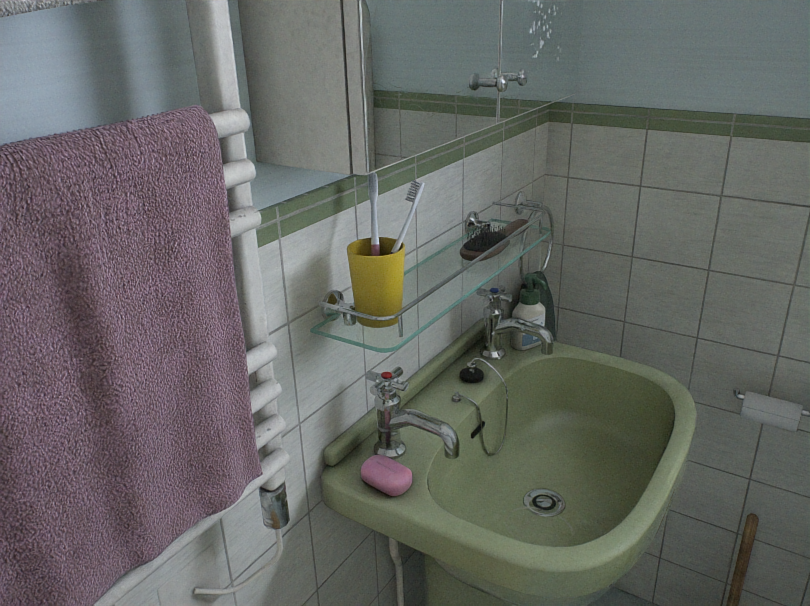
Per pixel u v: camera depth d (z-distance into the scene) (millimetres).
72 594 547
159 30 644
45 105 570
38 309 485
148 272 556
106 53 605
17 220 460
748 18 1201
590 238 1499
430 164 1083
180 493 640
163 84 660
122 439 554
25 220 465
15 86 547
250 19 712
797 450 1424
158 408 586
